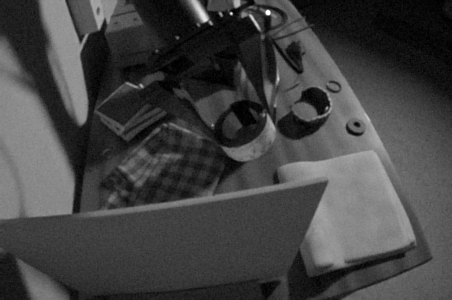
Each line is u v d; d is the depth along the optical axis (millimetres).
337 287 385
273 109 485
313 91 622
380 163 511
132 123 553
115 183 502
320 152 536
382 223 435
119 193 489
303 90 605
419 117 1629
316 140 553
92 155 549
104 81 691
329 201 468
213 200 189
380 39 2172
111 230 200
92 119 673
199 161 504
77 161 555
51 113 463
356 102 613
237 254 280
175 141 532
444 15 2643
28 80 384
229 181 506
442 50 2121
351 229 435
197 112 310
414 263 392
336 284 388
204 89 650
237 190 495
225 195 191
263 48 396
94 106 696
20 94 359
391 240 414
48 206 405
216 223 214
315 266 383
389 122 1608
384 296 1022
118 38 628
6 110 319
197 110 318
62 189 468
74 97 575
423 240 414
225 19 227
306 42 757
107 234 204
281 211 217
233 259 292
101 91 668
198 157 508
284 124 580
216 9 513
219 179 509
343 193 476
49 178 427
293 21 821
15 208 311
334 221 445
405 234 418
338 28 2256
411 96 1746
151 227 204
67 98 538
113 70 717
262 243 267
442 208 1244
